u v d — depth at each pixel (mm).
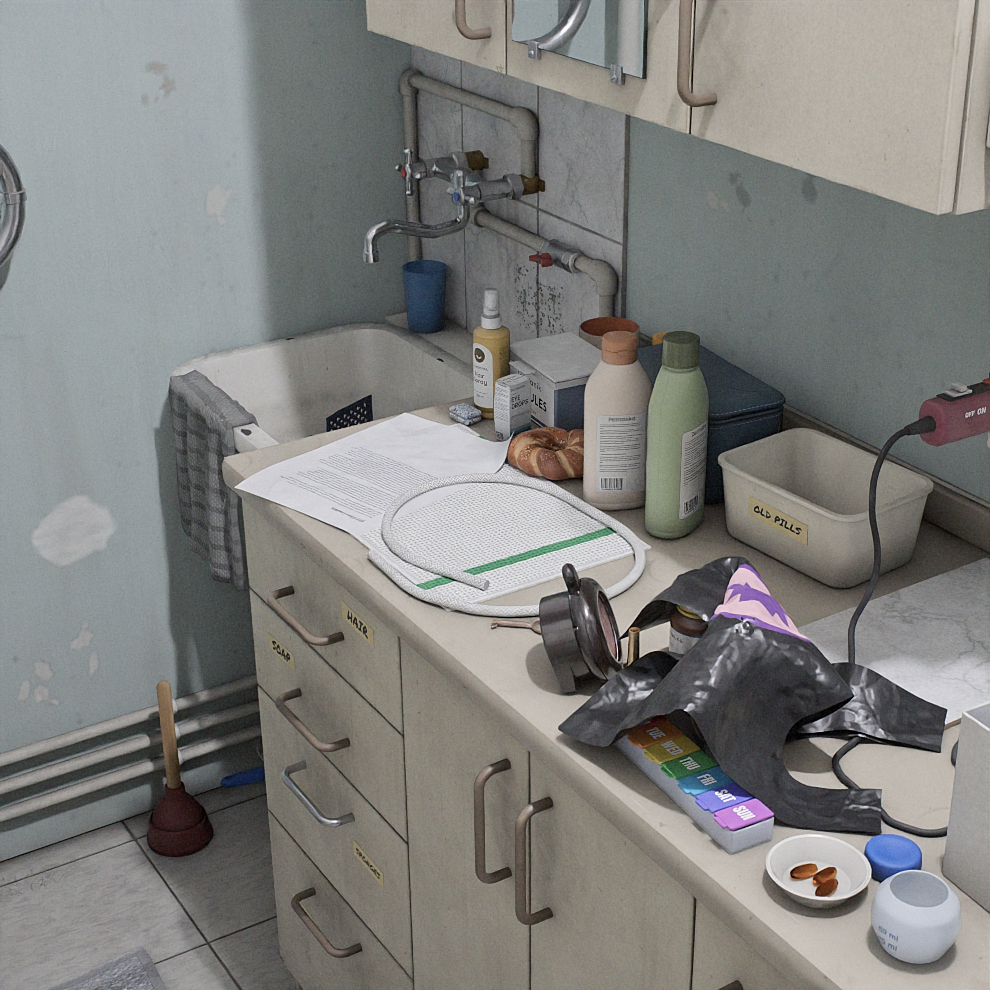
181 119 2473
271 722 2188
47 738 2733
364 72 2600
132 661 2765
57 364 2509
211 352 2636
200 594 2787
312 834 2156
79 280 2480
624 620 1691
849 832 1375
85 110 2393
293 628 1931
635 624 1557
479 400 2144
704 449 1835
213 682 2864
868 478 1828
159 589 2742
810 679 1402
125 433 2609
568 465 1969
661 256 2210
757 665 1396
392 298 2775
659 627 1677
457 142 2570
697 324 2178
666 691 1382
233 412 2382
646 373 1866
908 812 1400
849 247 1902
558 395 2069
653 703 1389
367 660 1867
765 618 1419
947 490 1846
